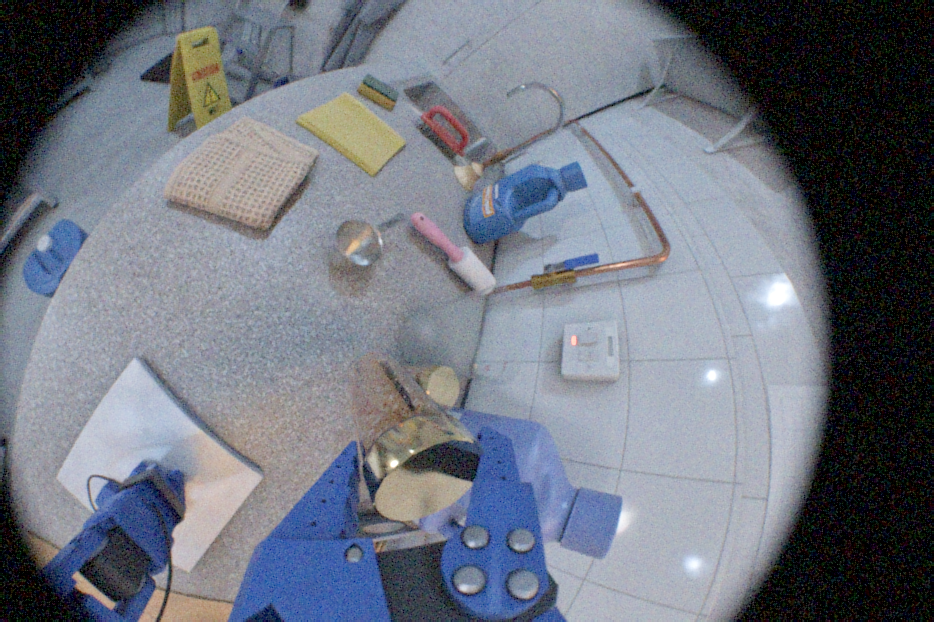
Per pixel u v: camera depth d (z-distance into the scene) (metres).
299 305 0.228
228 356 0.178
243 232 0.183
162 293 0.130
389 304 0.307
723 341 0.090
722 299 0.096
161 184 0.108
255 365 0.196
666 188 0.173
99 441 0.068
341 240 0.259
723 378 0.084
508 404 0.333
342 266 0.245
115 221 0.079
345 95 0.229
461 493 0.081
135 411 0.101
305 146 0.206
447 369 0.216
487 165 0.399
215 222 0.160
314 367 0.238
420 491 0.070
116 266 0.090
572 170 0.243
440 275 0.378
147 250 0.113
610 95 0.261
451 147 0.398
